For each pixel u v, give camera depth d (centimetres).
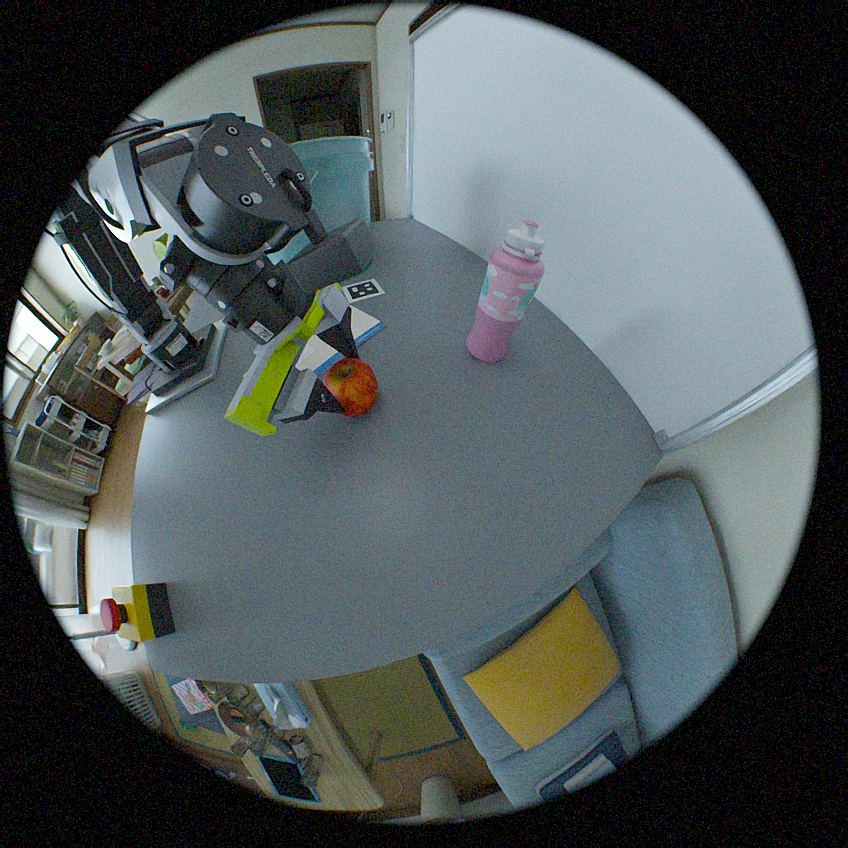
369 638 13.8
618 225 17.7
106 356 57.3
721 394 12.2
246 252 8.2
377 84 61.0
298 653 12.3
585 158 14.9
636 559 30.7
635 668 21.2
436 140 37.1
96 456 80.5
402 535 18.9
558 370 29.5
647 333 21.2
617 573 36.1
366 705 45.4
